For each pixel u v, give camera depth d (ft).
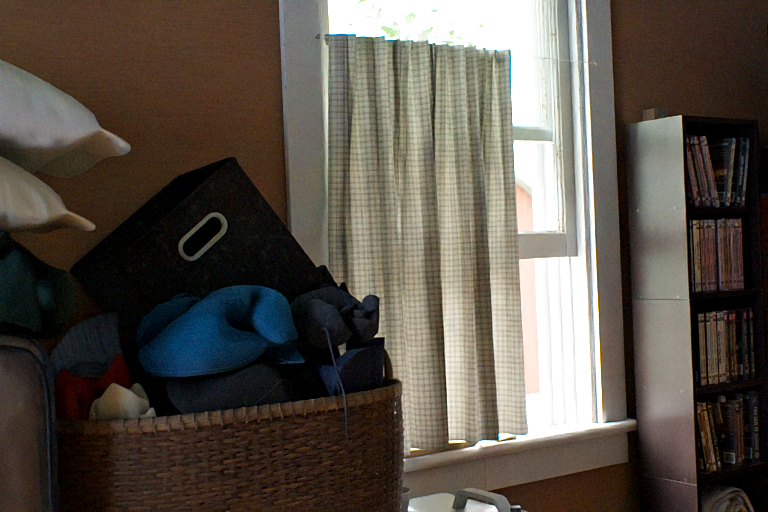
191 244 6.997
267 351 5.739
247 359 5.584
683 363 8.806
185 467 5.312
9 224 4.974
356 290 7.664
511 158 8.430
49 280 4.961
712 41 10.214
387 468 6.085
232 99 7.317
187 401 5.419
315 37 7.628
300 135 7.547
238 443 5.453
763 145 10.623
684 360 8.797
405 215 7.925
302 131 7.557
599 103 9.244
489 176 8.458
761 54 10.639
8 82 4.885
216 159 7.239
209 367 5.449
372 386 6.113
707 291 8.952
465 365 8.240
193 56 7.160
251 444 5.498
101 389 5.481
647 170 9.063
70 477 5.295
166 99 7.044
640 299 9.179
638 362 9.219
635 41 9.605
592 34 9.215
